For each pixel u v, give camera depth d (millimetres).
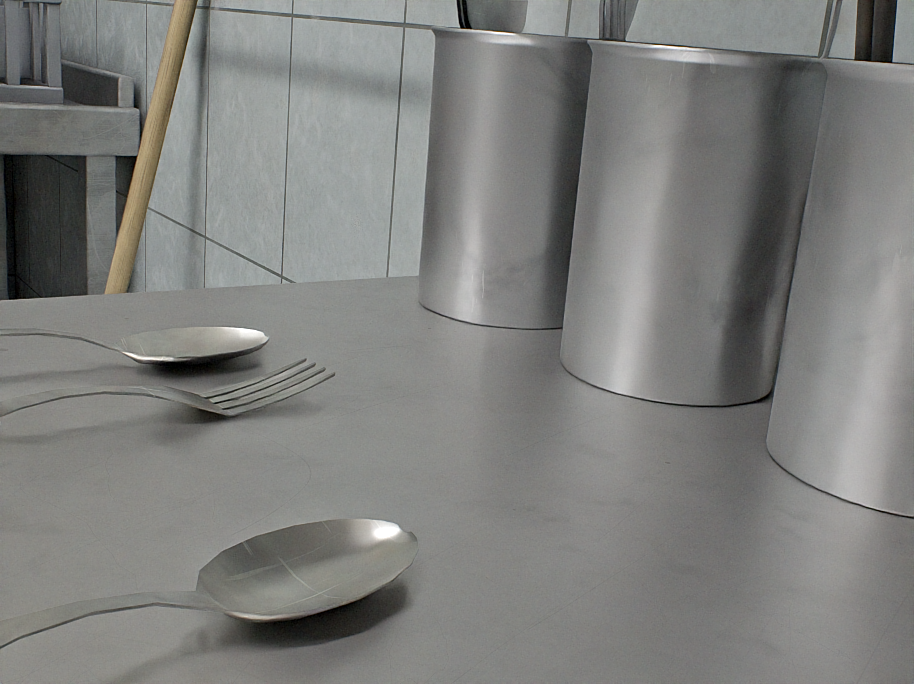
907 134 331
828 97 364
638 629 271
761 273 436
